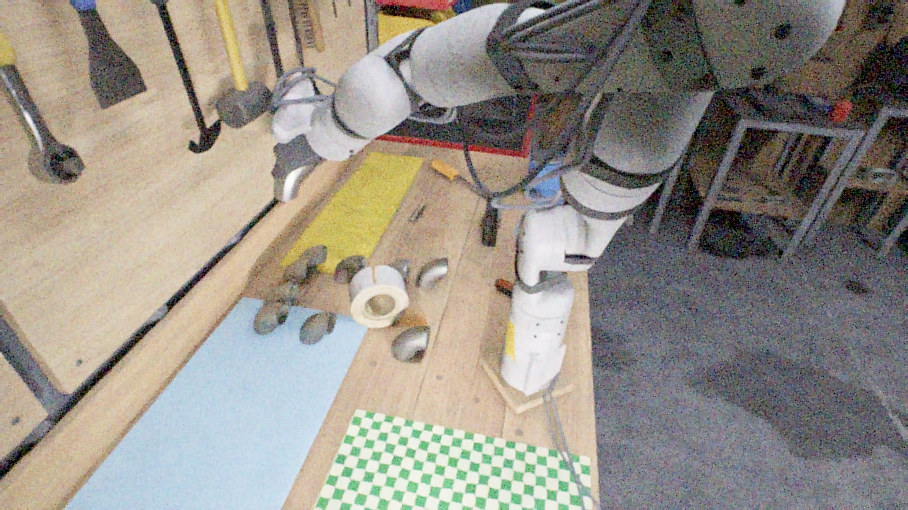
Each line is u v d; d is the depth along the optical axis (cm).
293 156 62.2
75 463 64.3
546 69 31.1
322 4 112.8
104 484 64.8
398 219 122.9
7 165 50.0
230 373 80.7
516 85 34.4
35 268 54.6
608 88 30.1
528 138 174.5
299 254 109.0
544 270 69.8
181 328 81.2
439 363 84.7
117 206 64.4
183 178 76.0
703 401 188.3
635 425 178.2
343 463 68.8
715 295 241.7
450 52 36.5
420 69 39.3
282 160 62.4
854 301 241.9
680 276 253.5
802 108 231.1
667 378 197.0
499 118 174.1
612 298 236.8
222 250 95.2
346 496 65.0
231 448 69.8
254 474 66.8
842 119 225.4
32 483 58.5
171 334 79.0
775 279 254.3
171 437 70.8
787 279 254.9
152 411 74.2
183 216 77.3
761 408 186.6
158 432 71.4
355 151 59.2
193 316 83.9
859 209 294.8
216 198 84.9
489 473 68.4
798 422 182.0
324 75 119.5
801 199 296.9
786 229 296.3
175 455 68.6
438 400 78.3
